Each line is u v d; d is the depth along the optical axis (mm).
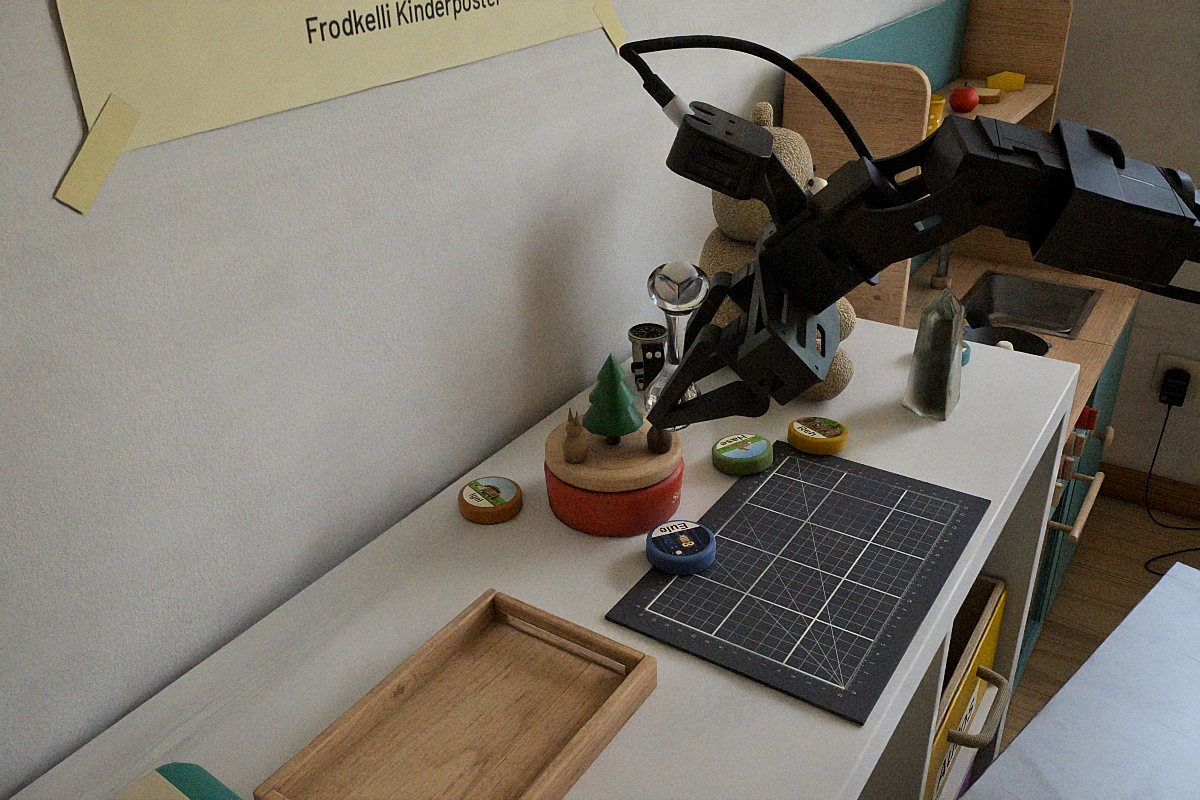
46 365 549
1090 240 477
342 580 737
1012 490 821
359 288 729
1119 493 2150
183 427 632
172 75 568
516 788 561
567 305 959
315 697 635
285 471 712
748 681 636
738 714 612
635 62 505
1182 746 818
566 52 865
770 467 847
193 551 662
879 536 759
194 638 680
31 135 514
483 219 826
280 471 708
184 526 651
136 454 609
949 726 952
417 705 618
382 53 690
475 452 893
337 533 771
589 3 871
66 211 538
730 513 790
